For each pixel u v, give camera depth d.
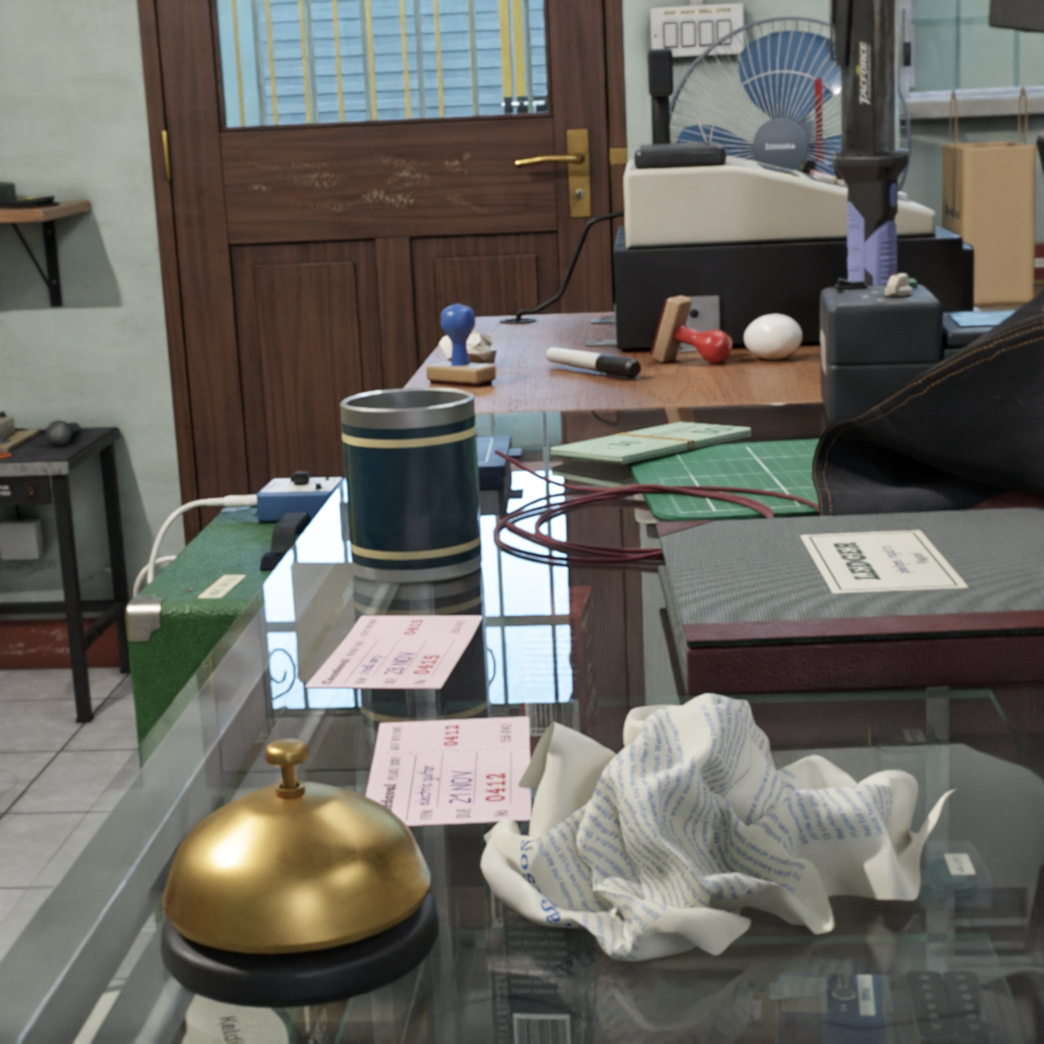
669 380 1.606
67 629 3.937
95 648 3.942
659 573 0.963
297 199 3.703
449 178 3.674
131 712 3.644
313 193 3.698
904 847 0.601
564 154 3.649
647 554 0.990
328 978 0.520
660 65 1.906
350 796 0.555
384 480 0.959
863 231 1.661
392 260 3.718
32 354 3.807
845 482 1.030
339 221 3.707
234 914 0.521
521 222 3.684
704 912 0.533
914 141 3.598
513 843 0.581
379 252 3.716
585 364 1.663
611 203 3.707
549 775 0.595
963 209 3.228
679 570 0.878
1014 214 3.221
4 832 3.062
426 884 0.551
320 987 0.520
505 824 0.596
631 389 1.568
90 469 3.854
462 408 0.966
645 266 1.764
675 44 3.546
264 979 0.519
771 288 1.761
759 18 3.565
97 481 3.859
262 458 3.840
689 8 3.535
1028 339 0.950
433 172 3.673
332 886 0.523
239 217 3.718
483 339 1.734
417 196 3.686
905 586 0.831
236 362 3.785
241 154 3.690
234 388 3.797
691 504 1.114
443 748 0.722
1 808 3.169
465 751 0.718
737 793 0.594
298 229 3.716
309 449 3.822
